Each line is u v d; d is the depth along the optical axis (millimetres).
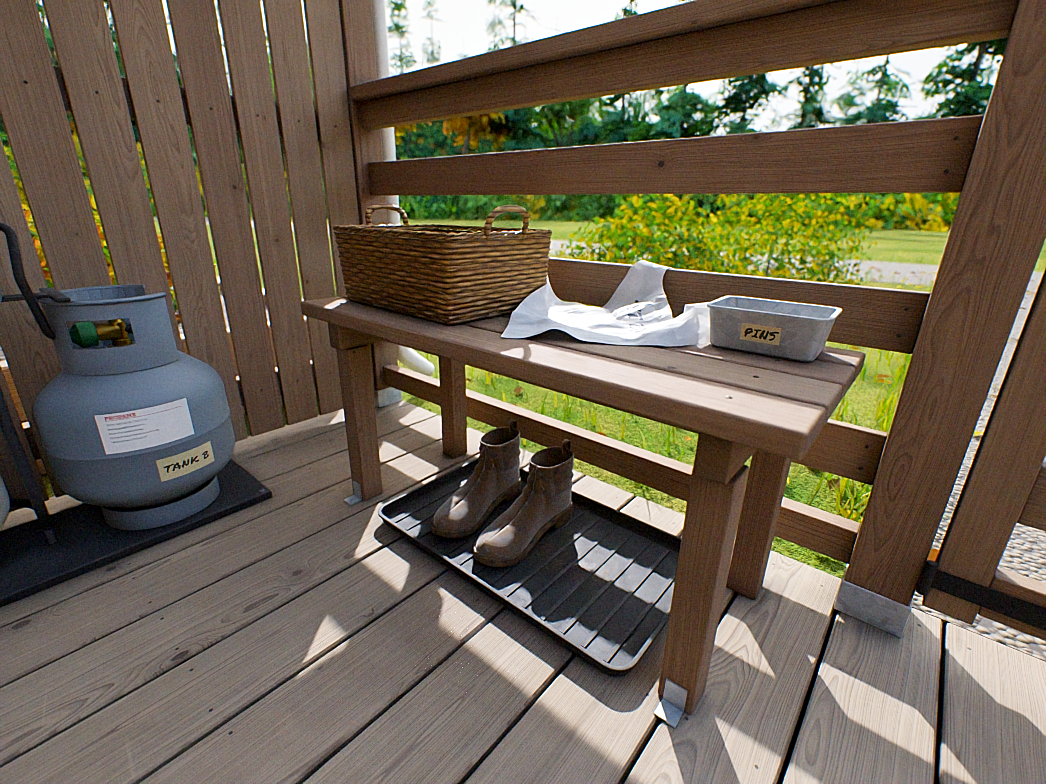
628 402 555
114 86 982
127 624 792
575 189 1002
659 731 639
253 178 1210
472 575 864
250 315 1279
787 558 963
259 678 701
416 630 785
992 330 626
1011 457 646
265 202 1243
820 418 484
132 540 954
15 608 815
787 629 799
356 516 1071
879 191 691
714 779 586
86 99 956
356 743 619
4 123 885
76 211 983
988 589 695
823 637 787
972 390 654
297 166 1281
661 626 765
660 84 844
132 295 1011
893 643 776
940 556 726
